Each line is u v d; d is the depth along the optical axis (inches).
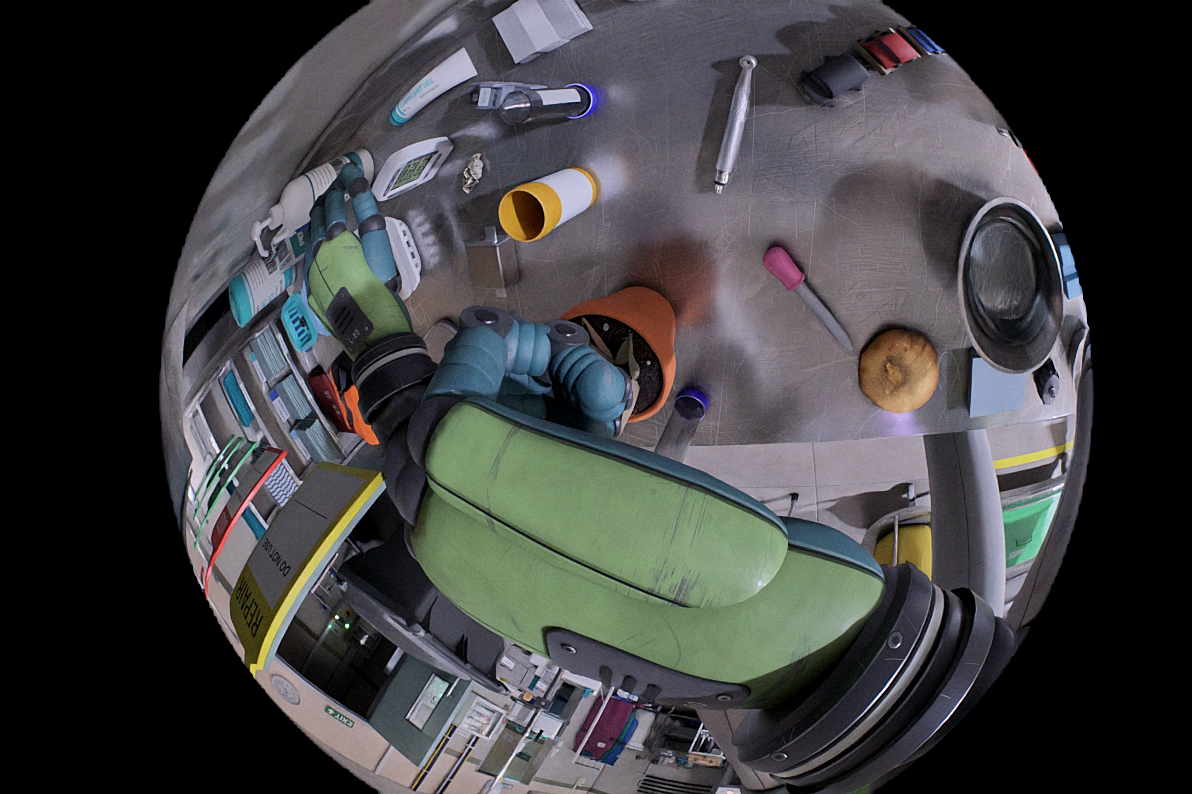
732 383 17.16
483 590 2.92
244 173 8.59
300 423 76.47
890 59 6.27
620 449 2.81
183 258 6.38
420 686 88.73
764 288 14.32
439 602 66.23
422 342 10.66
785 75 9.42
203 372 44.84
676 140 12.25
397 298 10.25
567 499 2.54
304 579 2.70
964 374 12.48
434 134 14.72
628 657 2.61
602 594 2.67
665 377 13.41
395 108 13.08
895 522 51.02
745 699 2.57
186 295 11.16
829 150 10.50
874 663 1.99
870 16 5.78
